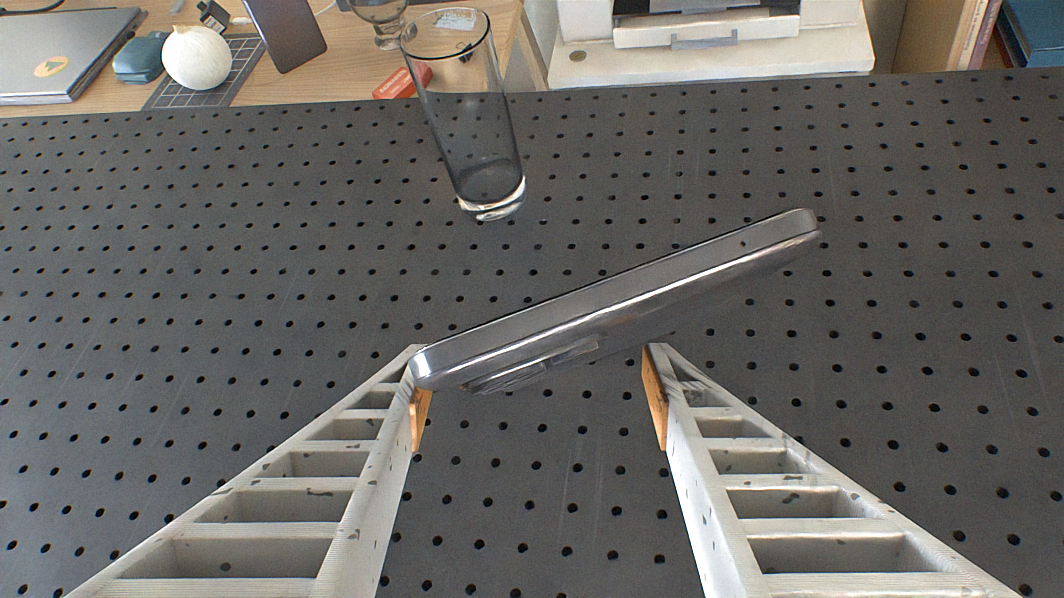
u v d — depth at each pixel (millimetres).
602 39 1108
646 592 399
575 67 1091
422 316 543
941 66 1208
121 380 552
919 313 478
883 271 502
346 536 94
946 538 391
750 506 107
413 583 422
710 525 101
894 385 450
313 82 994
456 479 458
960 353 456
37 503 498
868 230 526
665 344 158
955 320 470
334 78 992
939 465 415
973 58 1217
